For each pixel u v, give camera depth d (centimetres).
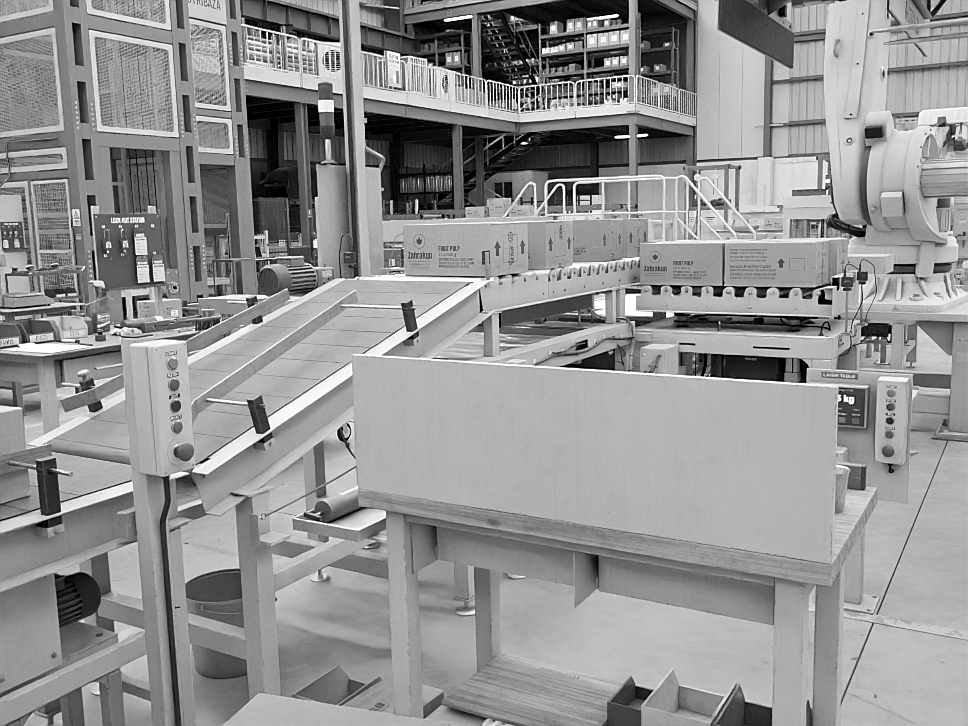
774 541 158.2
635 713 205.4
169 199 1440.2
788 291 431.8
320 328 309.1
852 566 325.3
